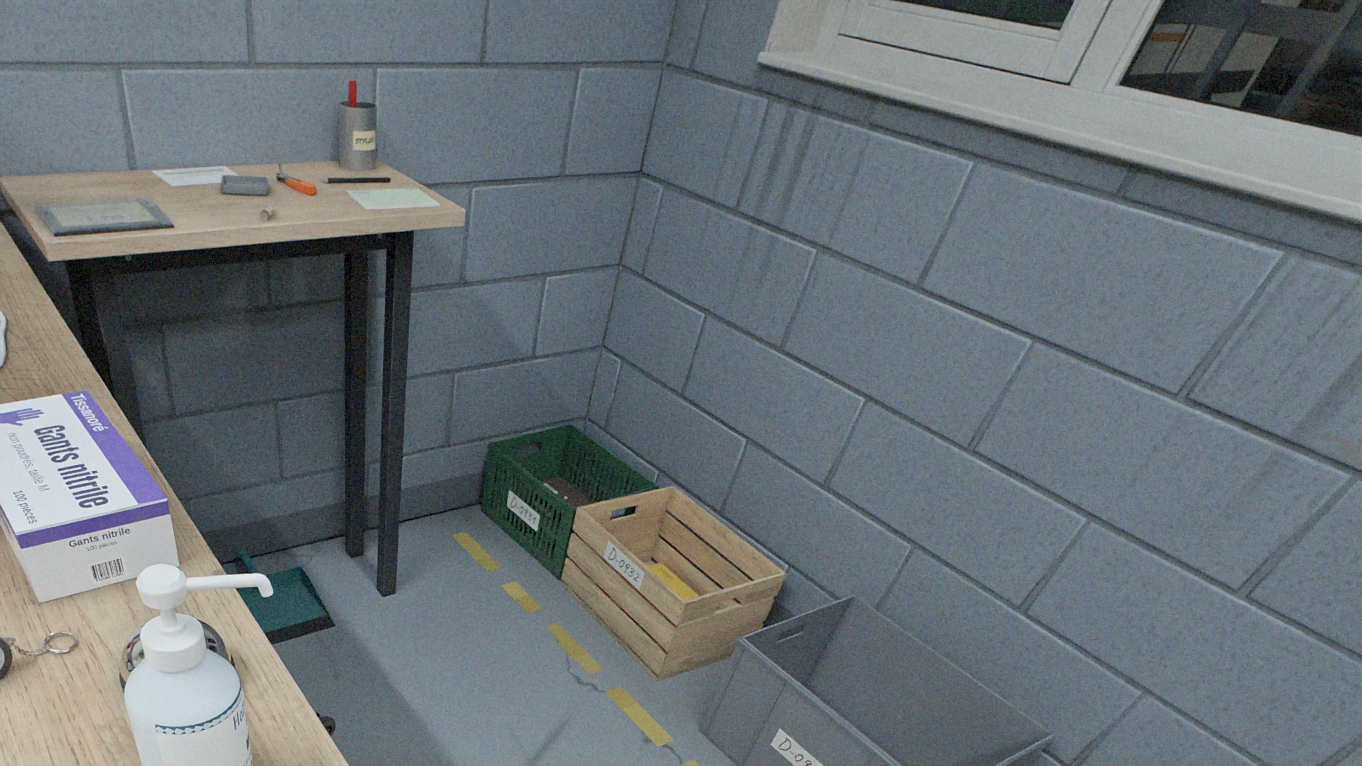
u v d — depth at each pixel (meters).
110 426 0.751
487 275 2.069
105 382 1.690
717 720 1.883
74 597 0.686
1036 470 1.525
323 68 1.610
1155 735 1.494
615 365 2.374
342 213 1.473
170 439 1.952
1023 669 1.657
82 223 1.315
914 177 1.548
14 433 0.730
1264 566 1.295
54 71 1.421
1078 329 1.402
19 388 0.931
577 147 1.961
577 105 1.895
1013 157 1.406
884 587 1.864
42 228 1.302
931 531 1.730
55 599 0.683
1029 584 1.598
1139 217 1.290
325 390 2.063
